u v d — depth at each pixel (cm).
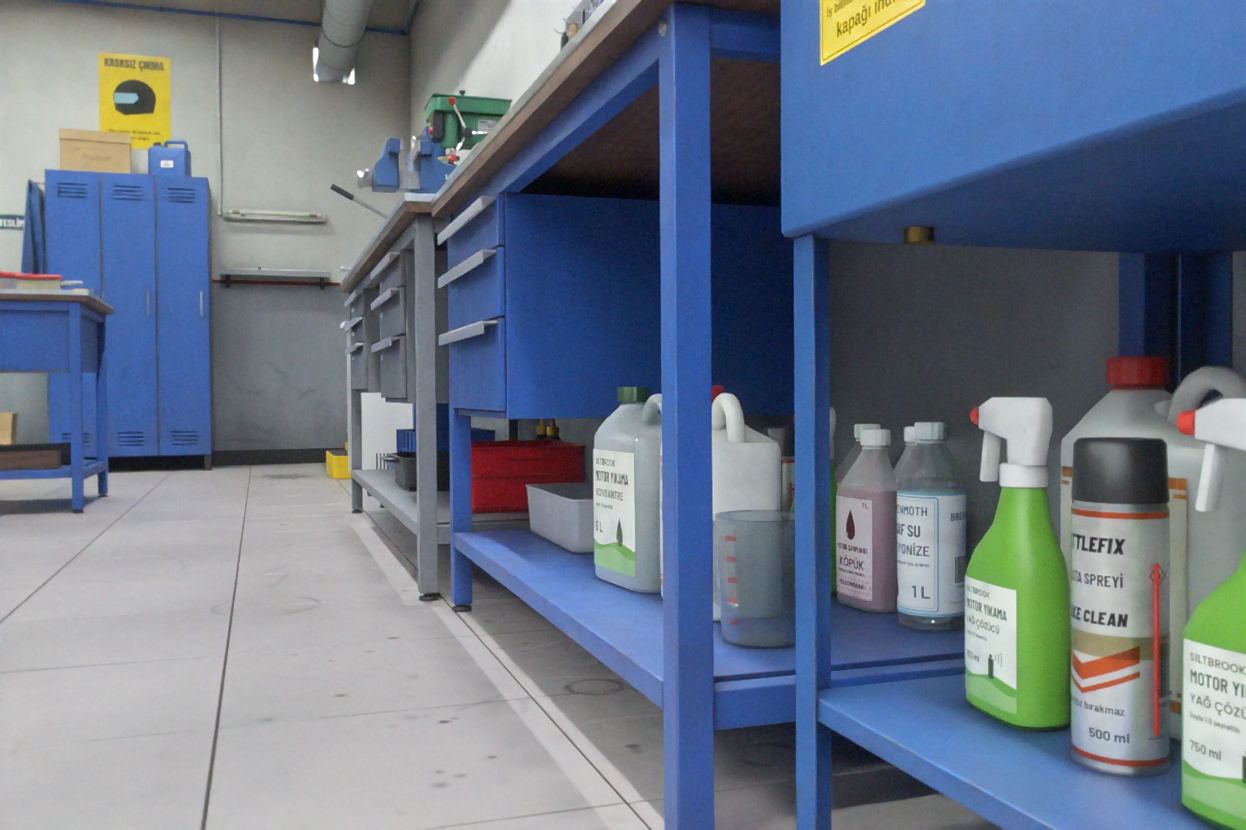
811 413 95.7
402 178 250.5
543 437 336.2
